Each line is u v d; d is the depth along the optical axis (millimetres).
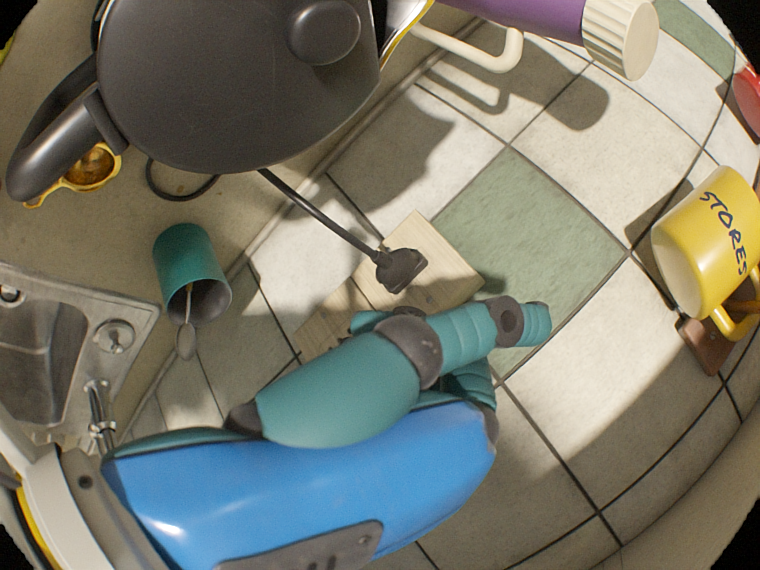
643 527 185
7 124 152
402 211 368
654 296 233
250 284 457
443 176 353
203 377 475
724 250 139
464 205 336
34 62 134
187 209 372
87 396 458
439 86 378
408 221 326
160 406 527
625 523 197
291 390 81
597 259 265
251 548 55
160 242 366
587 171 280
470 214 331
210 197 380
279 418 76
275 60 105
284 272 431
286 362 402
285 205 445
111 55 72
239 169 137
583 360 257
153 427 532
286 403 78
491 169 328
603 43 138
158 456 61
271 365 413
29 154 81
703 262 148
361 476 72
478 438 89
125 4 60
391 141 394
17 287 264
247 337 442
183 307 389
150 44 77
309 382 82
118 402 522
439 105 372
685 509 150
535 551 232
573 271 275
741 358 172
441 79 378
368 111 412
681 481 179
